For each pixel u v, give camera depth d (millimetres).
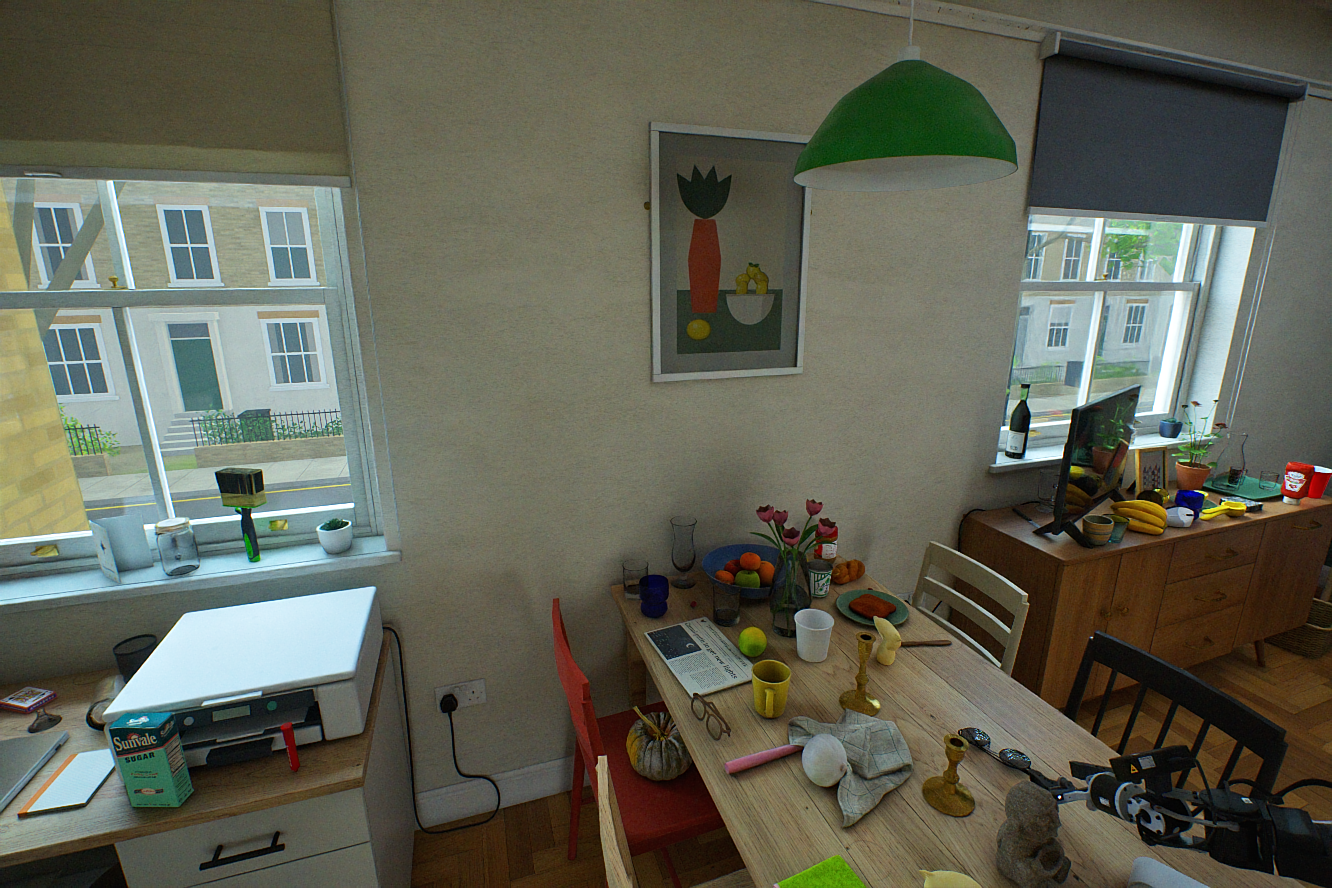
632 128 1600
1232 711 1182
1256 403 2808
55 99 1201
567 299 1652
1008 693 1372
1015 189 2055
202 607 1534
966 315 2114
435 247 1514
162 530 1464
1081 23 1984
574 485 1787
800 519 2088
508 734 1915
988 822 1042
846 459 2092
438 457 1640
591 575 1876
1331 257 2739
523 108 1504
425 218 1491
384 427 1530
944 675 1438
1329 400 3013
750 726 1277
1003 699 1353
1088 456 2036
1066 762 1171
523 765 1960
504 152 1514
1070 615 2004
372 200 1444
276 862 1162
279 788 1126
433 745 1838
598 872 1741
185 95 1269
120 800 1093
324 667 1230
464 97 1456
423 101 1430
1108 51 1980
